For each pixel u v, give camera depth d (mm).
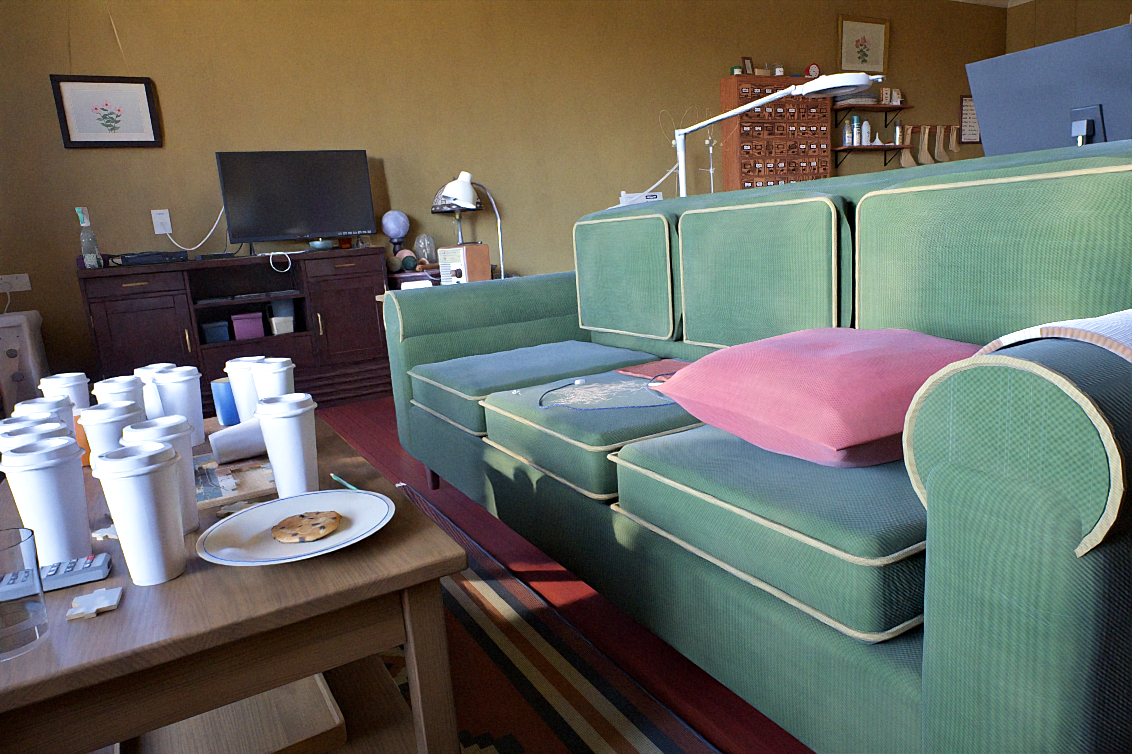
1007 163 1235
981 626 635
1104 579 577
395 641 833
